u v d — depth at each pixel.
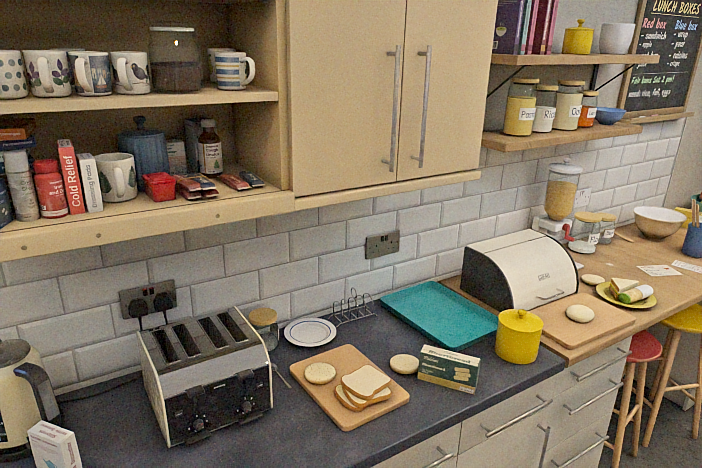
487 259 1.829
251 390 1.258
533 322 1.530
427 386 1.430
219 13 1.258
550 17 1.693
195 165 1.291
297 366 1.471
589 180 2.404
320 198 1.203
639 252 2.373
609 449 2.437
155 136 1.110
